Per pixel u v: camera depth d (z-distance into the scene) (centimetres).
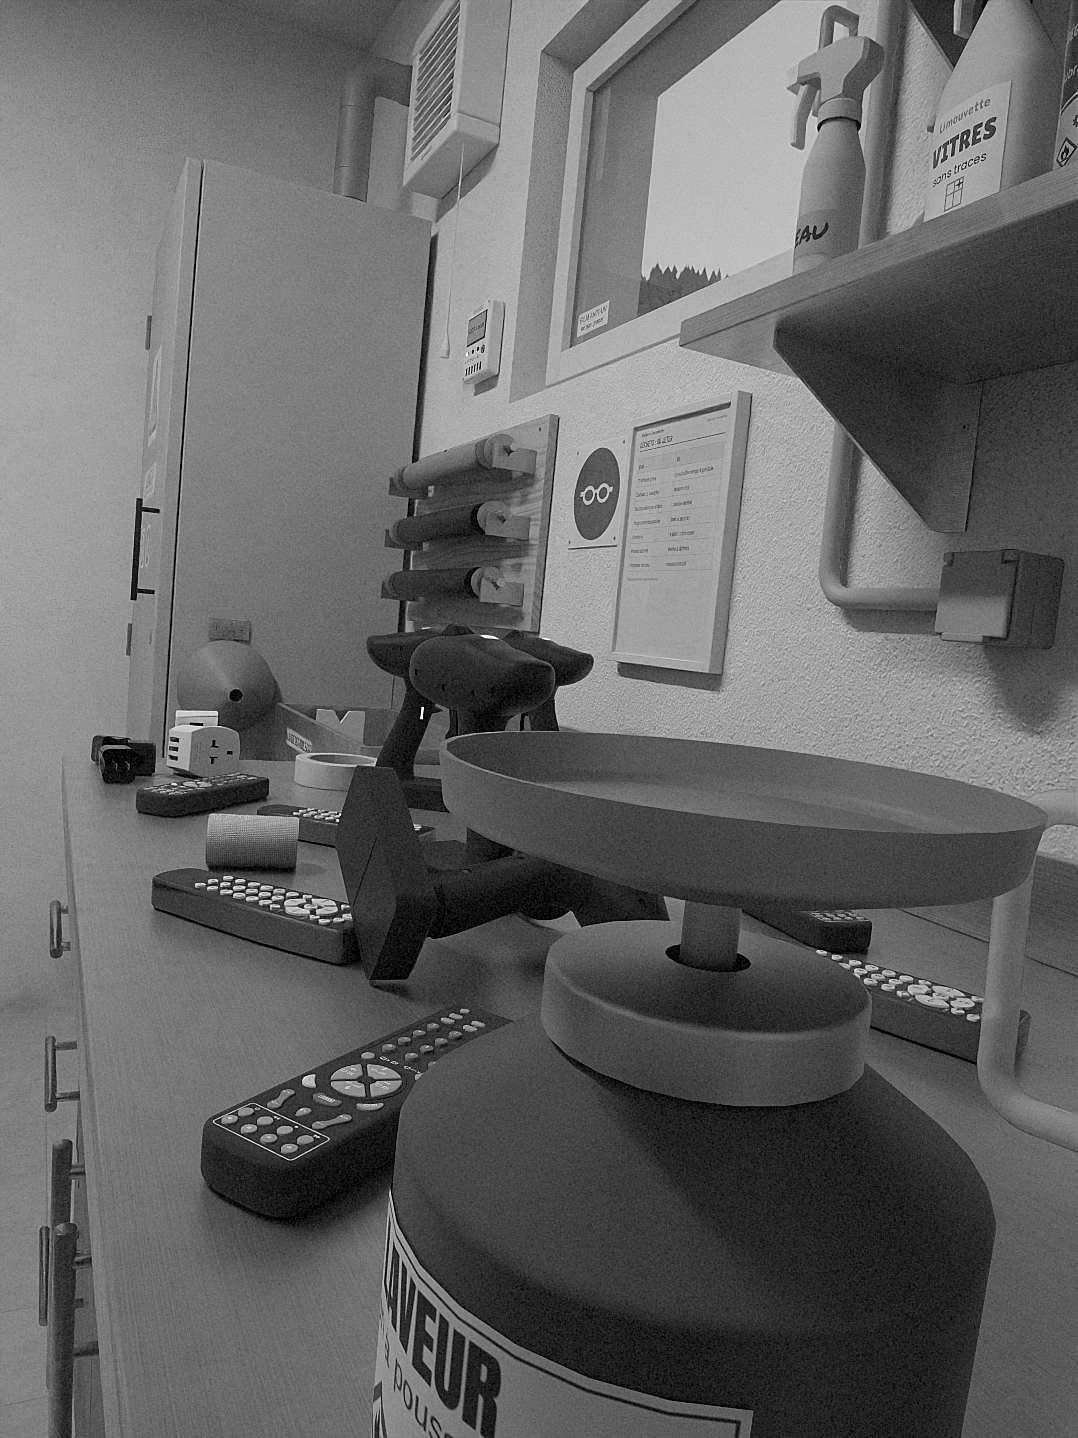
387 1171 37.3
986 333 71.4
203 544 193.5
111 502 251.9
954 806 22.0
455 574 166.3
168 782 112.7
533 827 16.1
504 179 177.4
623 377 137.0
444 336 201.6
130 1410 24.8
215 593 195.7
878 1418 15.7
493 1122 18.7
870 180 92.8
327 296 198.0
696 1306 15.2
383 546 209.7
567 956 20.5
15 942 254.6
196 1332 27.9
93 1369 86.8
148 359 251.5
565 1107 18.3
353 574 207.6
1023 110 63.7
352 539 206.5
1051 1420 27.3
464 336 191.6
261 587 199.5
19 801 251.0
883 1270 16.1
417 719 112.4
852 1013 18.7
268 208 190.9
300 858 83.8
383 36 253.1
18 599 245.2
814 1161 17.3
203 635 195.7
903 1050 53.8
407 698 112.2
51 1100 99.2
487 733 23.1
